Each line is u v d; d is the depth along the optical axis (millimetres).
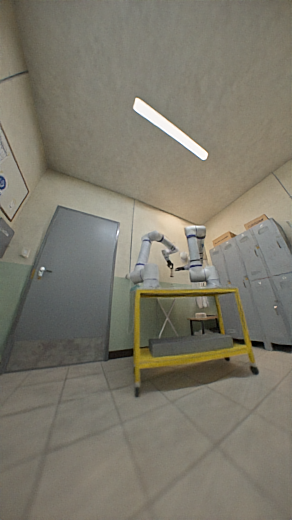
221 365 1167
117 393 798
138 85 1193
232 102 1304
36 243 1486
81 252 1695
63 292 1417
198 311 2382
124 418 592
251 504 284
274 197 1999
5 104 946
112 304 1687
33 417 571
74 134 1561
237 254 2046
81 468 376
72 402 695
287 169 1869
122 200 2491
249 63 1049
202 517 270
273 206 1998
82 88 1191
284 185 1885
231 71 1099
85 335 1364
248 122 1463
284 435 453
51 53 981
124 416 605
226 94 1247
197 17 854
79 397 743
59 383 887
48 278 1390
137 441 473
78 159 1863
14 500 294
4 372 954
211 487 324
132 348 1589
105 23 871
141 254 1546
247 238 1940
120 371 1127
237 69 1086
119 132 1576
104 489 325
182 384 892
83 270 1624
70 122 1443
